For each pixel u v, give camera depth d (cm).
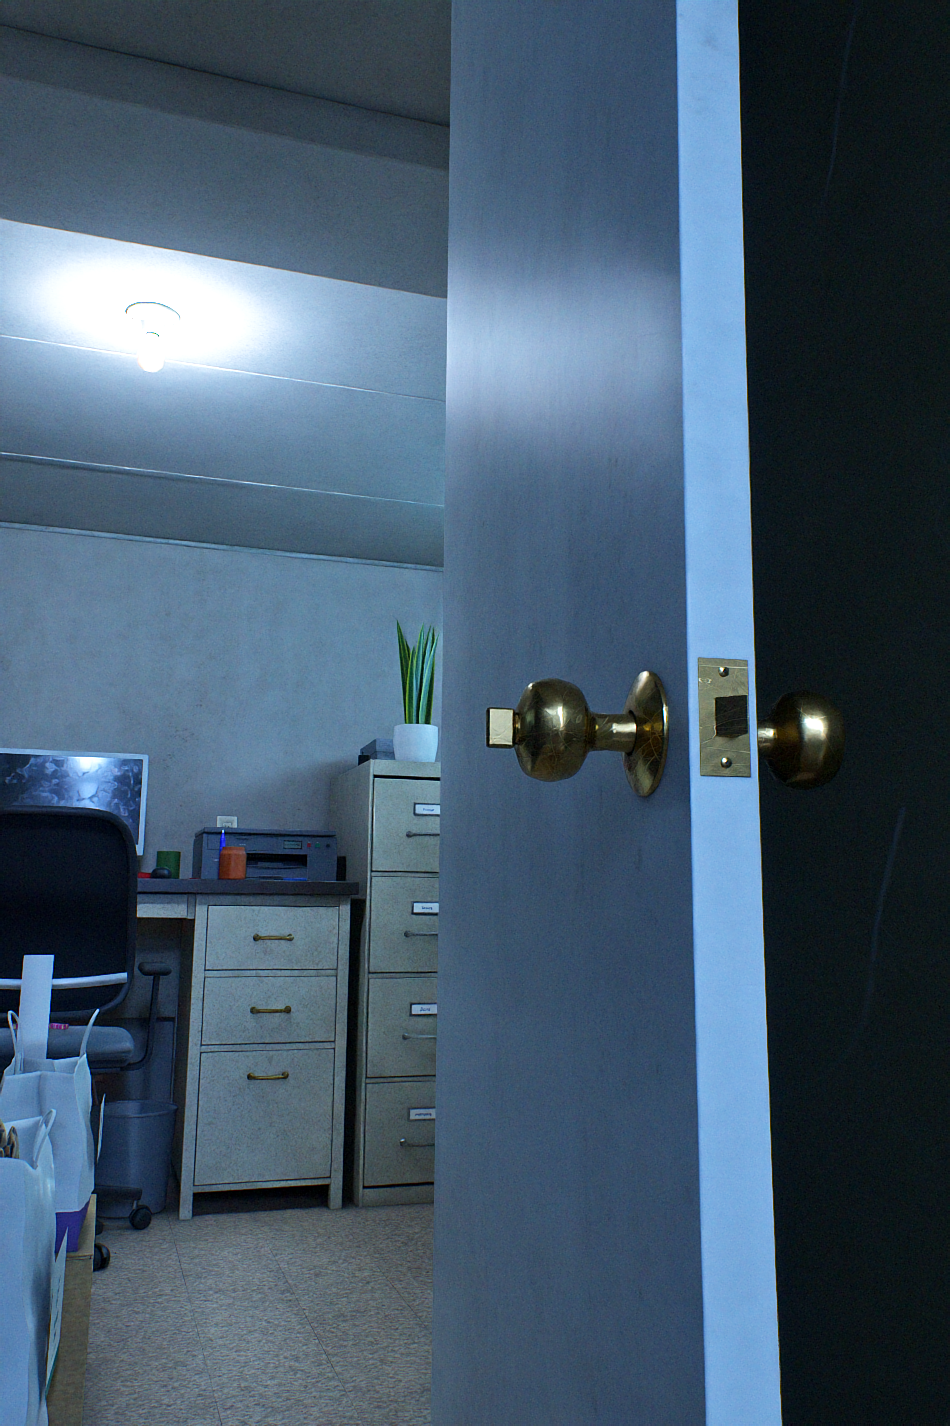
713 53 61.9
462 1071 107.6
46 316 266.6
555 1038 76.7
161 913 341.1
